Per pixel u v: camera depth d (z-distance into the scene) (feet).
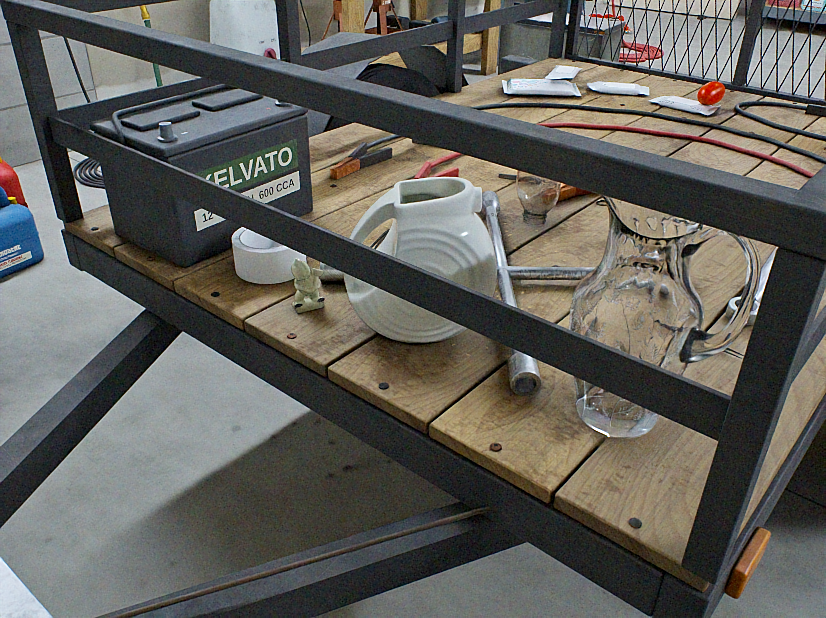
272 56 9.354
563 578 3.859
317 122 5.343
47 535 4.061
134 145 3.260
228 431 4.796
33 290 6.277
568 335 2.027
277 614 2.323
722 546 1.924
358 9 9.638
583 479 2.330
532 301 3.246
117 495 4.315
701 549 1.973
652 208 1.674
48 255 6.811
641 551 2.136
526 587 3.809
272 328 3.037
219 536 4.068
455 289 2.240
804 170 4.553
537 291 3.321
